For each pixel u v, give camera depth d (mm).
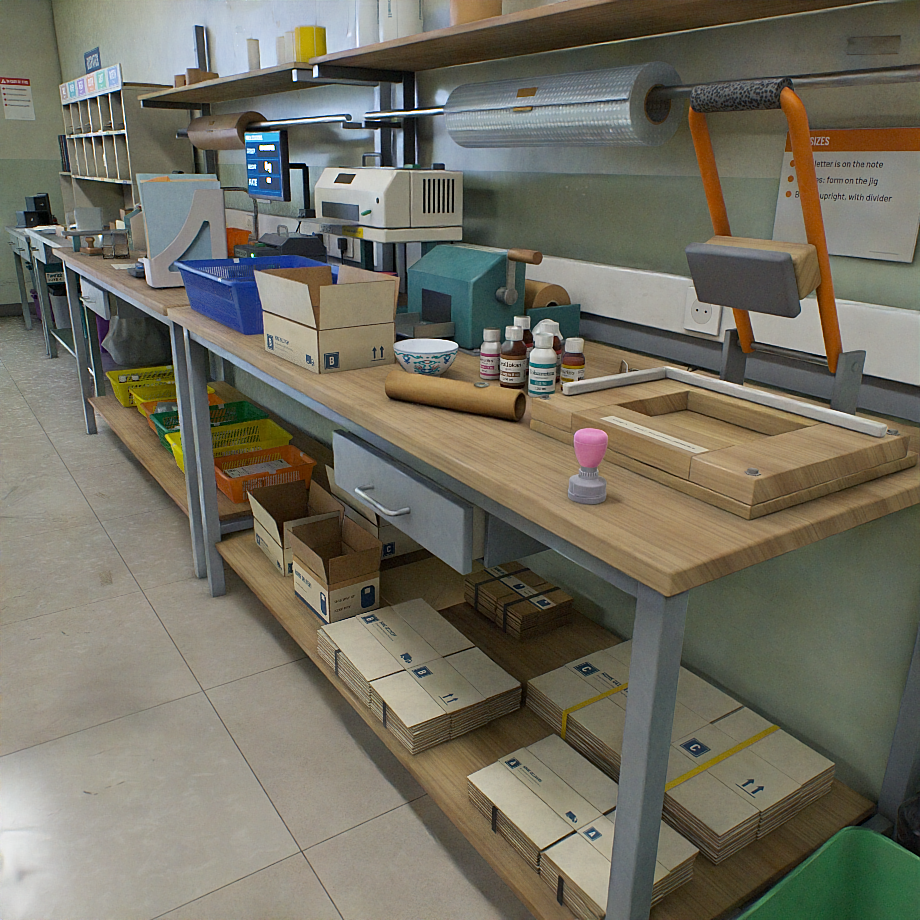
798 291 1062
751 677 1723
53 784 1728
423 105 2366
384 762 1805
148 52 4483
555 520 955
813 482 986
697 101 1045
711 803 1375
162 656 2178
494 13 1788
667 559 840
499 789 1383
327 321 1526
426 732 1567
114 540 2834
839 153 1362
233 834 1606
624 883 1016
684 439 1051
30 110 6464
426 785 1493
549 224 2003
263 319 1715
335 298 1517
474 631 1982
